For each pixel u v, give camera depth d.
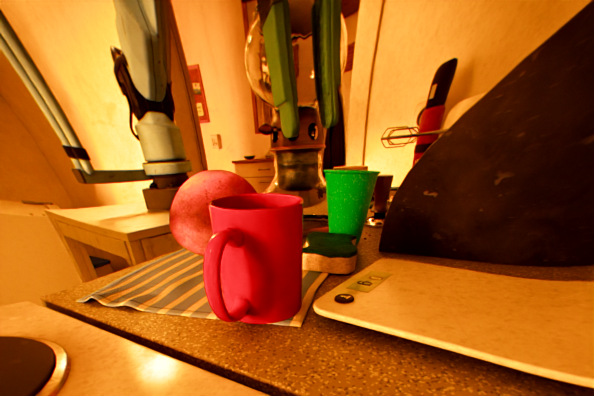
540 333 0.218
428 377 0.212
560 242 0.360
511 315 0.242
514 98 0.331
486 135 0.345
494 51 0.882
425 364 0.225
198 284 0.386
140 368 0.236
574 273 0.350
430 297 0.278
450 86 0.853
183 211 0.415
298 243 0.263
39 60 1.746
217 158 3.583
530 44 0.862
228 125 3.308
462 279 0.310
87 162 0.669
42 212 1.422
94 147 1.844
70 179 2.132
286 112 0.326
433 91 0.850
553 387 0.198
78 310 0.344
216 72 3.131
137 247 0.569
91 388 0.219
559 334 0.216
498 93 0.334
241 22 2.859
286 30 0.299
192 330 0.288
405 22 0.934
